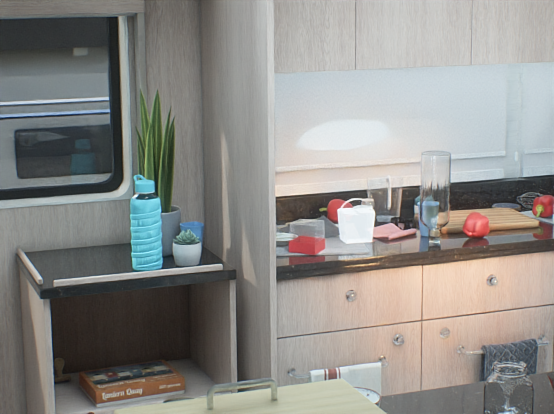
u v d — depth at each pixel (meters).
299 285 3.352
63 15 3.542
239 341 3.602
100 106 5.883
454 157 4.089
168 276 3.364
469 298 3.558
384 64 3.715
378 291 3.445
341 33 3.646
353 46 3.668
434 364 3.556
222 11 3.510
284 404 1.787
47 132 5.759
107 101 5.795
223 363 3.567
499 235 3.654
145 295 3.815
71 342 3.756
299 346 3.386
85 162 5.850
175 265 3.483
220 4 3.523
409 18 3.717
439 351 3.554
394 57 3.723
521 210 4.020
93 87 5.867
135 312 3.814
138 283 3.333
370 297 3.439
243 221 3.477
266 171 3.256
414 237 3.637
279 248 3.491
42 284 3.287
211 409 1.769
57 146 5.787
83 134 5.822
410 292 3.483
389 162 4.004
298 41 3.601
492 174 4.162
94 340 3.782
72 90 5.831
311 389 1.849
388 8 3.686
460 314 3.557
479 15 3.802
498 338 3.620
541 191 4.232
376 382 3.431
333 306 3.402
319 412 1.754
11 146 5.743
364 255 3.417
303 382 3.411
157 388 3.543
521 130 4.216
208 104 3.713
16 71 5.751
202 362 3.782
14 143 5.747
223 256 3.689
